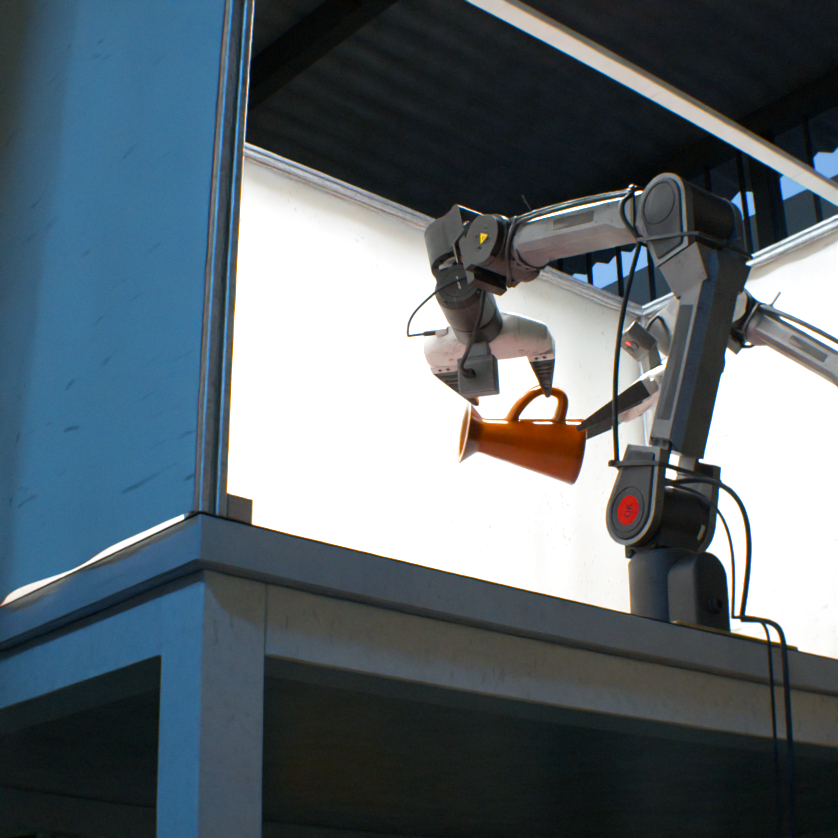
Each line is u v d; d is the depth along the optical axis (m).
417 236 2.673
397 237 2.641
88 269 1.126
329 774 1.650
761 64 3.615
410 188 4.195
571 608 1.101
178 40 1.098
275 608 0.943
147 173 1.077
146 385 0.995
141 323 1.023
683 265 1.351
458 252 1.675
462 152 4.048
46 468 1.089
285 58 3.498
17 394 1.186
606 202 1.473
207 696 0.891
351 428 2.434
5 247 1.274
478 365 1.693
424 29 3.539
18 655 1.100
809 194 7.616
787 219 7.698
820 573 2.523
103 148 1.164
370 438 2.459
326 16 3.399
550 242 1.538
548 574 2.636
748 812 2.043
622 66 2.246
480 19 3.511
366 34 3.554
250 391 2.328
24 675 1.085
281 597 0.949
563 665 1.093
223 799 0.875
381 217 2.629
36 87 1.325
